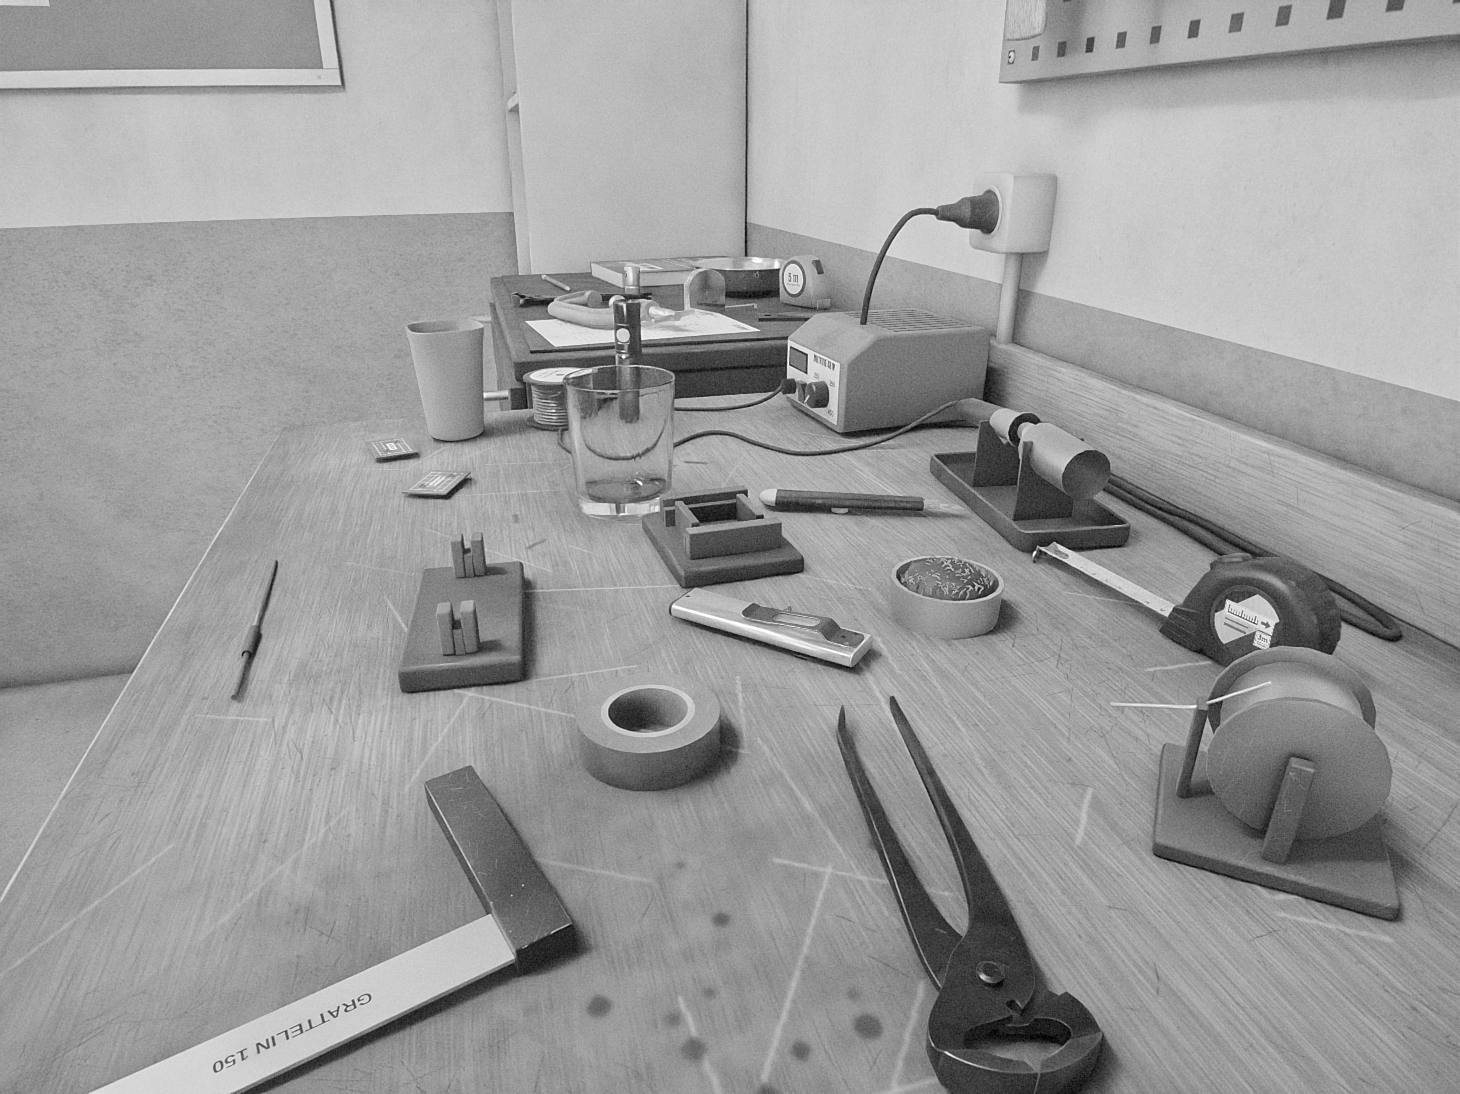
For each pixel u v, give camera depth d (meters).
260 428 2.033
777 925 0.309
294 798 0.369
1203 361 0.662
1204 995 0.281
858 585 0.551
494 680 0.447
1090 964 0.293
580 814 0.361
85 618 2.091
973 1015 0.263
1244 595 0.442
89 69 1.688
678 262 1.496
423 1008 0.278
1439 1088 0.250
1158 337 0.703
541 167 1.556
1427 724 0.415
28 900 0.316
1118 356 0.751
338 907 0.316
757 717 0.423
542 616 0.515
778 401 0.952
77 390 1.904
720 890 0.324
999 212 0.812
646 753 0.367
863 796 0.356
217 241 1.867
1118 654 0.475
